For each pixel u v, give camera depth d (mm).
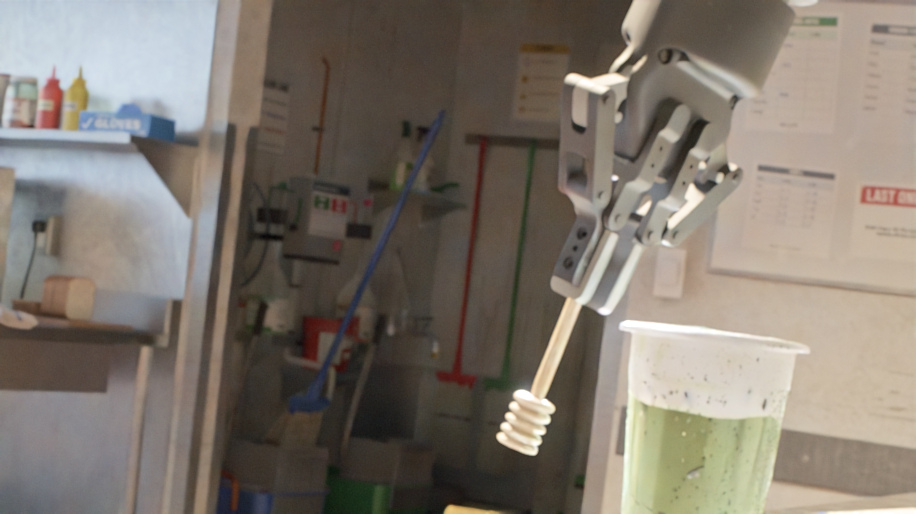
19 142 4907
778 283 3896
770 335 3912
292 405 5674
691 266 4011
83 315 4668
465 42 7563
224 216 4789
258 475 5715
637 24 813
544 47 7352
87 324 4559
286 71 6542
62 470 5082
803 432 3857
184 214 4808
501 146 7480
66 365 4558
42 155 5093
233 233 4838
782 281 3891
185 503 4849
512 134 7454
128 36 4902
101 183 4970
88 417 5021
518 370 7480
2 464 5214
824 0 3788
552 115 7345
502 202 7493
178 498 4854
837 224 3802
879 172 3743
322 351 6750
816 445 3839
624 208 829
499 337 7525
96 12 4966
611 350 4129
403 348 7573
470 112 7563
